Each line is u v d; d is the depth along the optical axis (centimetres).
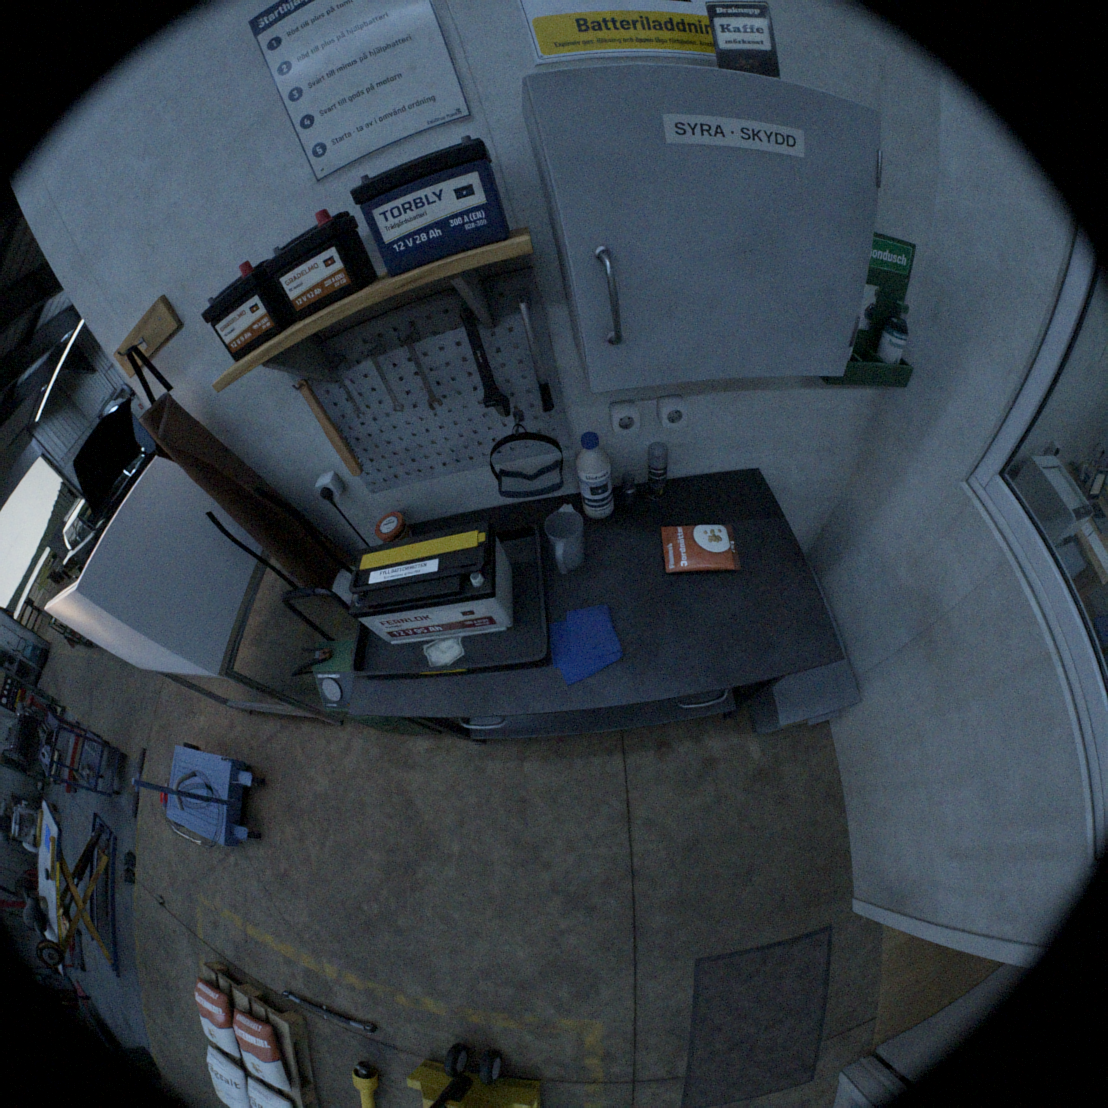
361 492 103.1
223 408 72.3
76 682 278.4
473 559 74.1
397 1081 50.8
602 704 70.7
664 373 51.3
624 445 92.0
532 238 50.9
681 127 21.2
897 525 75.3
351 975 90.7
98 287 32.2
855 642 101.5
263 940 99.2
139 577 75.9
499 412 75.9
